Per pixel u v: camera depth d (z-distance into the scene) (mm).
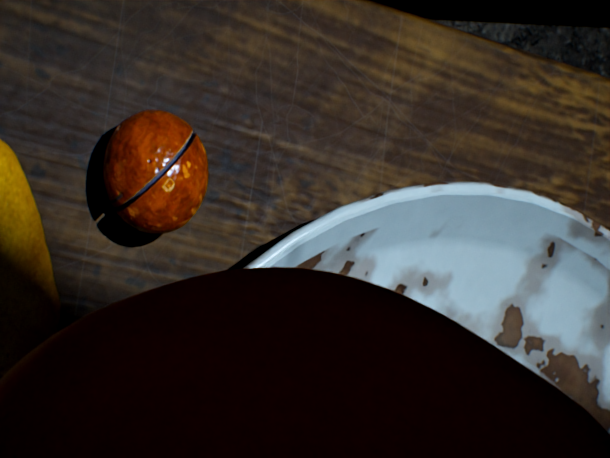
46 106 397
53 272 401
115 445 80
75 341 88
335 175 430
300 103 424
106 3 400
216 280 90
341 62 428
